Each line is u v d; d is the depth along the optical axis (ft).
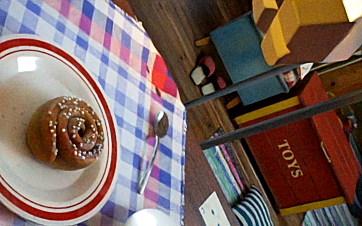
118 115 1.934
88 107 1.611
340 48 0.276
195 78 7.629
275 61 0.284
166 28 7.511
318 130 7.533
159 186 2.000
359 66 10.402
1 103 1.469
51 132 1.451
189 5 8.427
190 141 2.312
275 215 8.479
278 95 8.190
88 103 1.757
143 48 2.237
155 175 2.002
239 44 7.723
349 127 9.693
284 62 0.285
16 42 1.549
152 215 1.818
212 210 2.269
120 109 1.957
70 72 1.718
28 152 1.491
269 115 7.869
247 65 7.788
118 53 2.069
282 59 0.281
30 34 1.607
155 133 2.060
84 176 1.639
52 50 1.672
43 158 1.471
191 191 2.182
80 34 1.907
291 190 8.189
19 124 1.498
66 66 1.709
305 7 0.250
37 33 1.717
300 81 8.376
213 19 9.043
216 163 7.374
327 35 0.258
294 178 8.080
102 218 1.682
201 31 8.470
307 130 7.665
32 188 1.449
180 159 2.189
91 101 1.762
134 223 1.726
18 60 1.549
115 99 1.952
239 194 7.641
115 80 1.992
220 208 2.333
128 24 2.203
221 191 2.394
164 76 2.282
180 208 2.068
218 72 8.488
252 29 7.536
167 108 2.238
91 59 1.911
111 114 1.811
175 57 7.444
